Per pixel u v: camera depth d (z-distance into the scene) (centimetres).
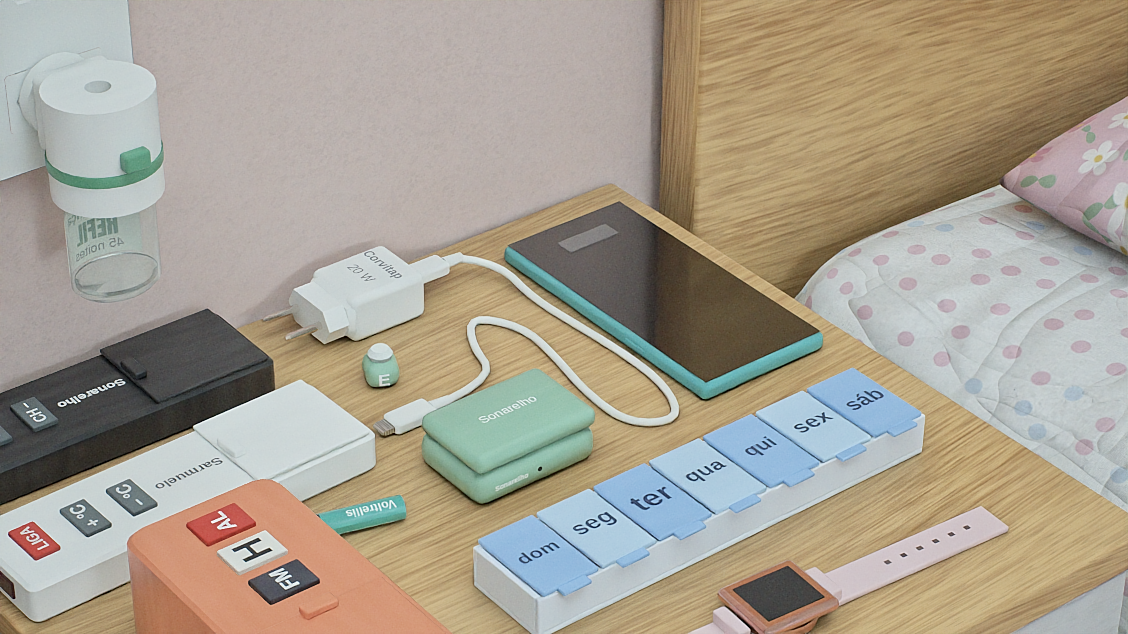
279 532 103.7
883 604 110.0
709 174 137.6
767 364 123.4
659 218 135.4
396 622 98.8
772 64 136.9
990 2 145.5
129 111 109.2
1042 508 115.4
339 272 126.5
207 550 102.7
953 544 112.8
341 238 129.3
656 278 128.9
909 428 116.6
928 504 115.6
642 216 133.7
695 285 128.3
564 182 137.1
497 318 127.1
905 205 148.7
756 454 114.7
